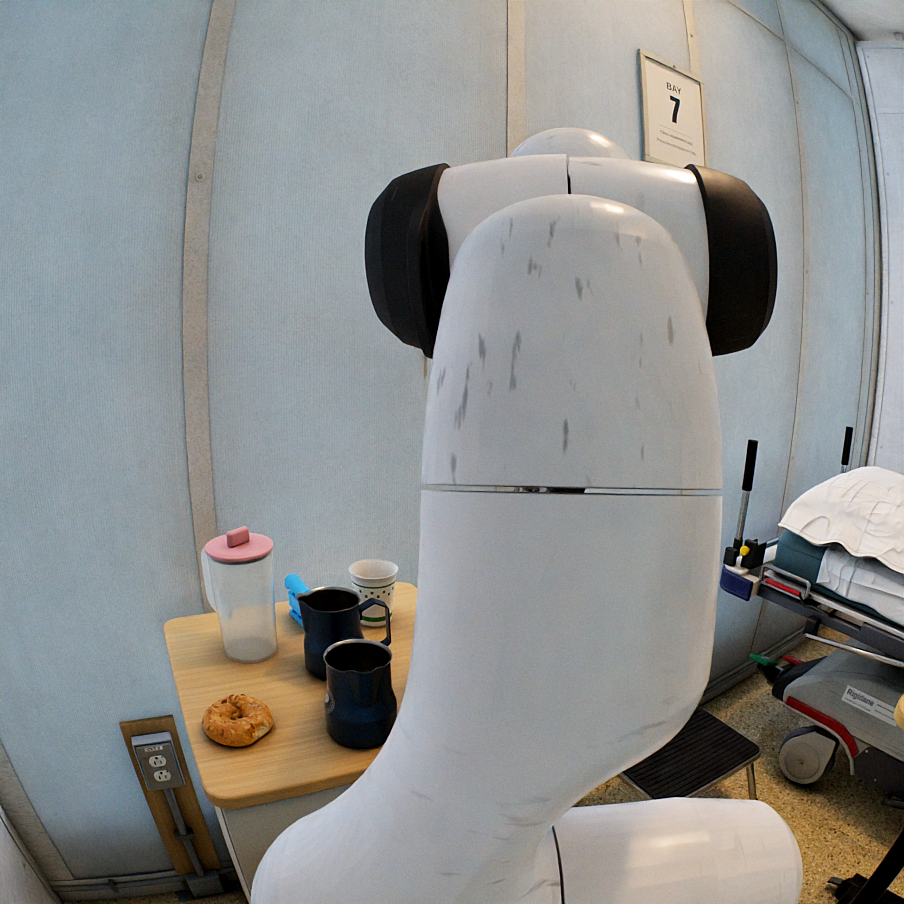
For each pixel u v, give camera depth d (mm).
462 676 187
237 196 873
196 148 814
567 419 176
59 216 736
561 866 200
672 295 187
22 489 804
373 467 1111
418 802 187
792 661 1817
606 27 1120
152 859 1042
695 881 187
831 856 1126
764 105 1447
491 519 184
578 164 270
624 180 259
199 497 961
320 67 871
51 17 595
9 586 816
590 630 173
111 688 943
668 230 253
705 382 191
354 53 890
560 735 172
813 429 1895
